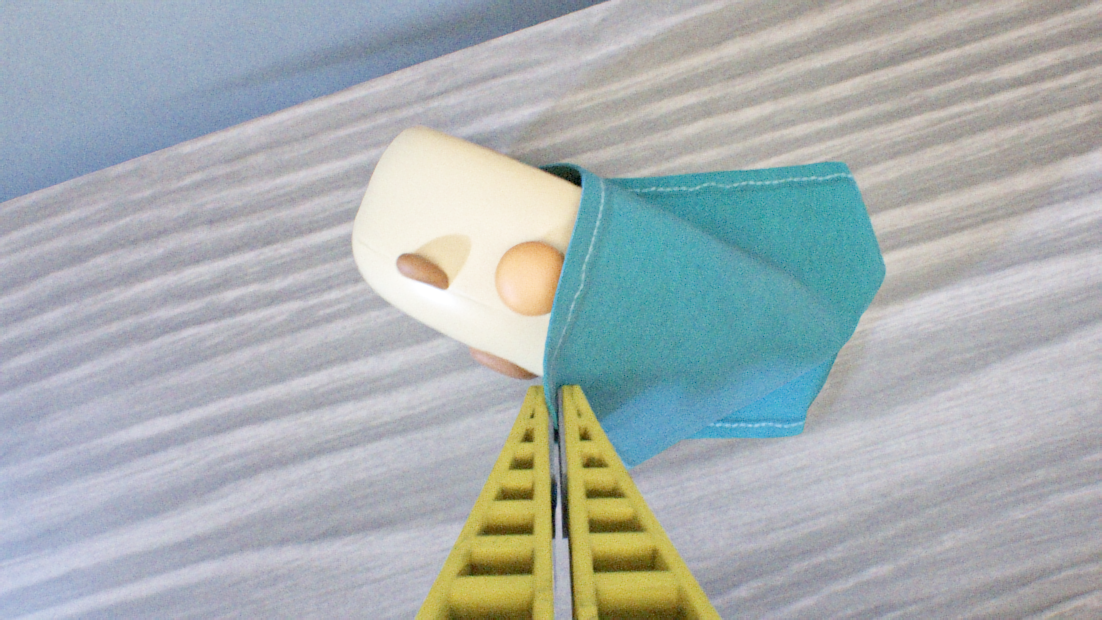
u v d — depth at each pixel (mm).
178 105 501
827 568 303
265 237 303
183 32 399
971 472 297
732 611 306
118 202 305
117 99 456
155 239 305
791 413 291
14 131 448
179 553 316
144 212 305
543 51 292
